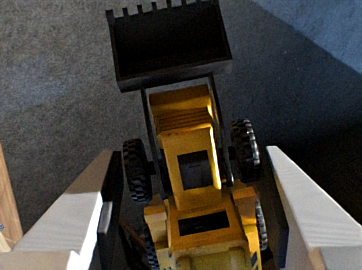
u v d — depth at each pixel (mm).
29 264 80
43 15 1453
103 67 1725
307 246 87
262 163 122
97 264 103
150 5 1673
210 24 116
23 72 1539
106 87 1796
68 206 103
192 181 109
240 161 120
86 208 102
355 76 2992
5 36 1423
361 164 3216
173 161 107
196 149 106
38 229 95
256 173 121
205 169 108
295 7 2175
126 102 1912
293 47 2372
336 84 2907
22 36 1456
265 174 118
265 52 2258
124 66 119
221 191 113
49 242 91
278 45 2285
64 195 107
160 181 112
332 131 3328
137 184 120
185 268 106
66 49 1581
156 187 2443
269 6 2061
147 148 2188
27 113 1652
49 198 2006
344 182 3087
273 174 118
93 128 1895
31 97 1621
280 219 103
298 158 3184
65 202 104
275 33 2210
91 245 97
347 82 2974
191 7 114
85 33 1586
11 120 1632
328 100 2981
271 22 2140
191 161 106
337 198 2976
